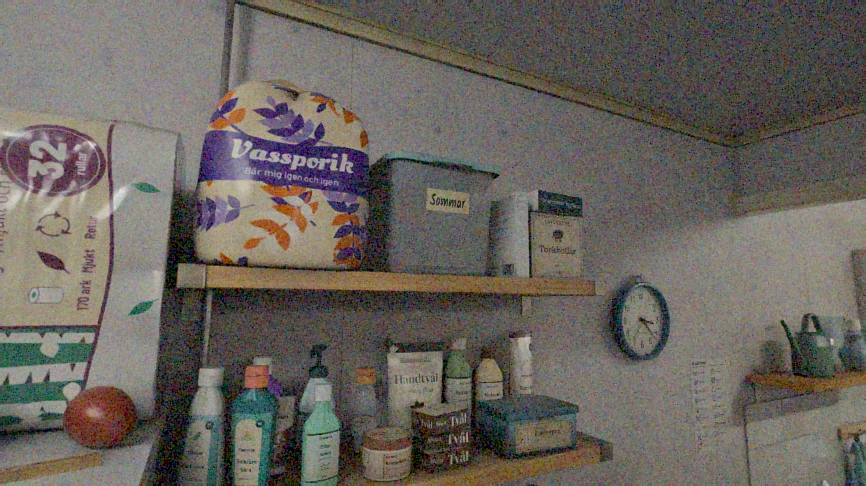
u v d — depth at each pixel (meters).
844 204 2.120
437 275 0.762
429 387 0.915
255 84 0.682
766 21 1.008
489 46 1.116
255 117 0.640
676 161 1.530
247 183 0.610
